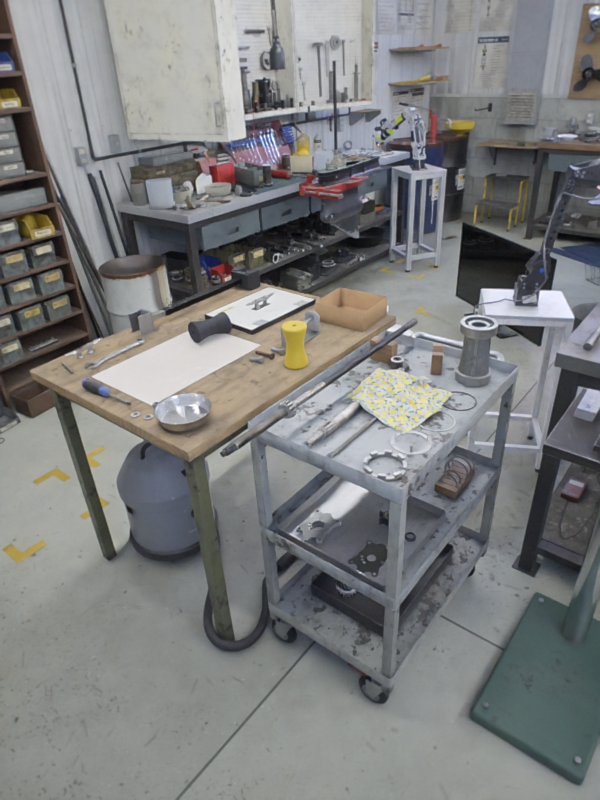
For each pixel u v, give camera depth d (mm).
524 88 5639
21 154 2897
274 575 1724
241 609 2019
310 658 1843
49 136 3250
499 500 2443
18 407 3207
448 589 1845
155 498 2013
